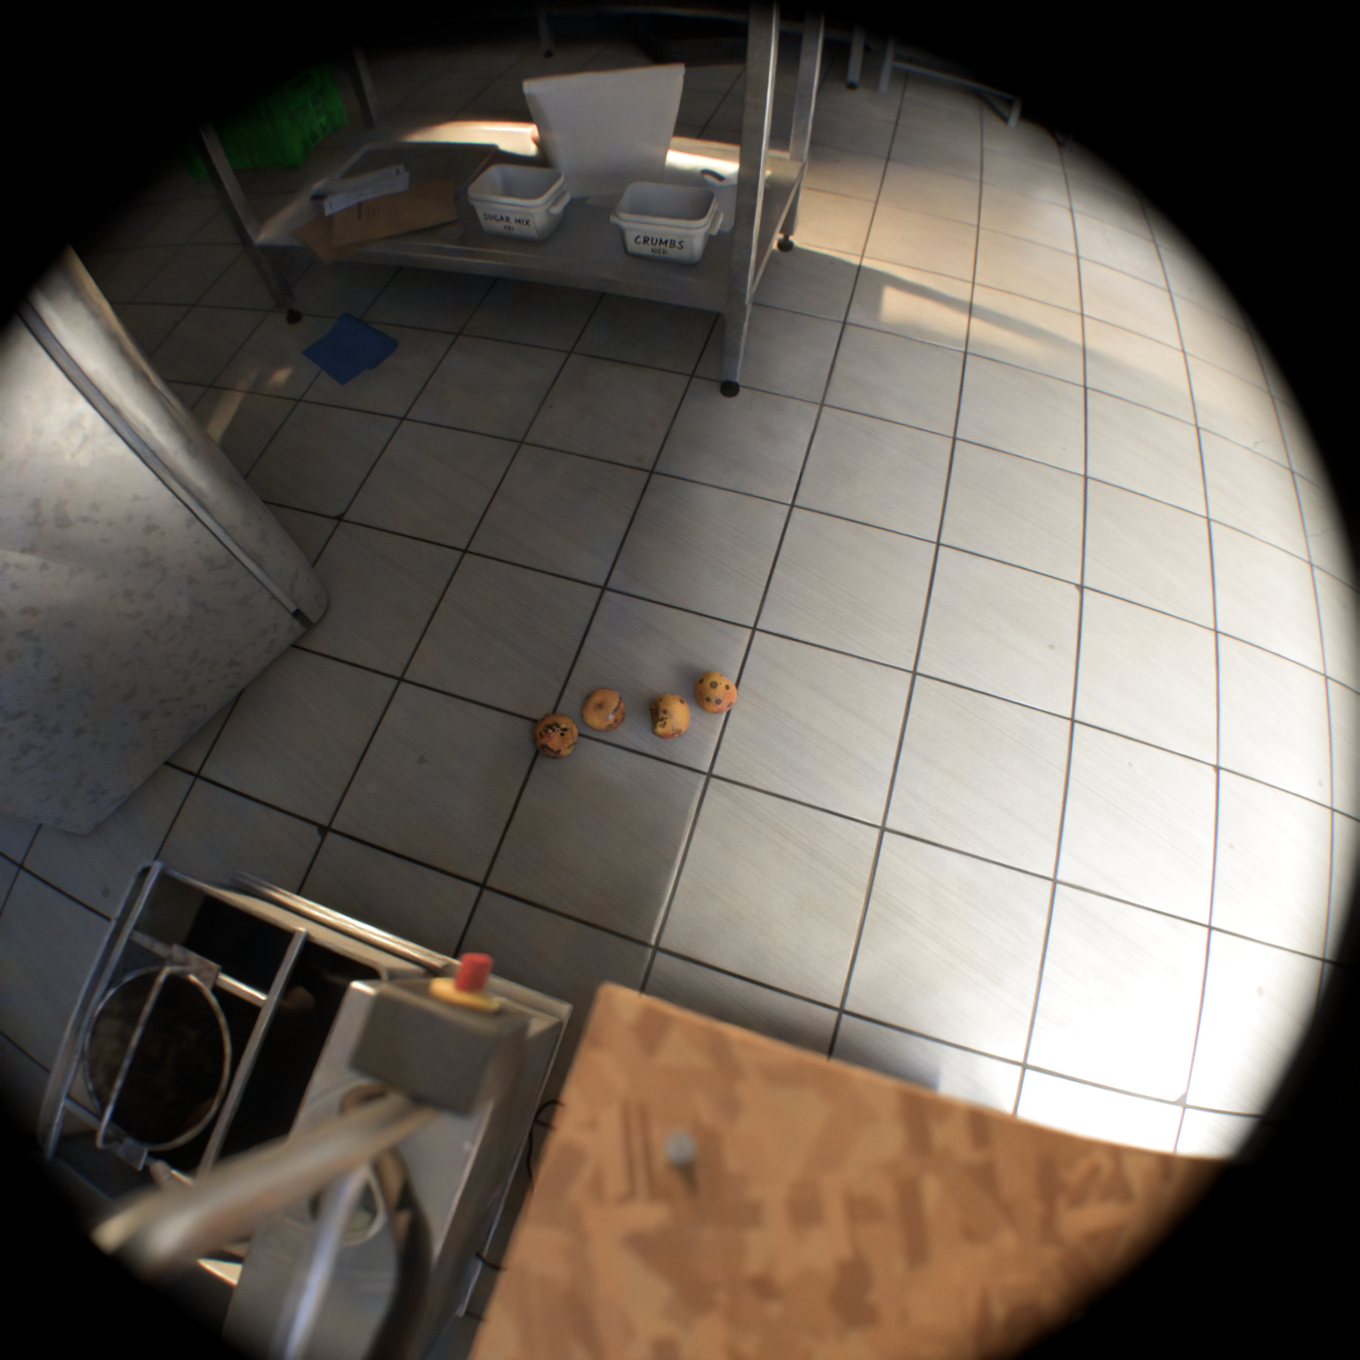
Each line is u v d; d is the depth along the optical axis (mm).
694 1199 286
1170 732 1088
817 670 1162
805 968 987
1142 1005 933
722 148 1399
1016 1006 948
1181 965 948
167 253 1799
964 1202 278
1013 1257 266
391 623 1239
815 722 1128
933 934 994
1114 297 1516
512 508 1322
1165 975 945
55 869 1093
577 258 1251
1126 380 1399
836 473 1318
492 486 1346
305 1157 230
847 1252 274
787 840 1058
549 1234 283
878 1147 290
